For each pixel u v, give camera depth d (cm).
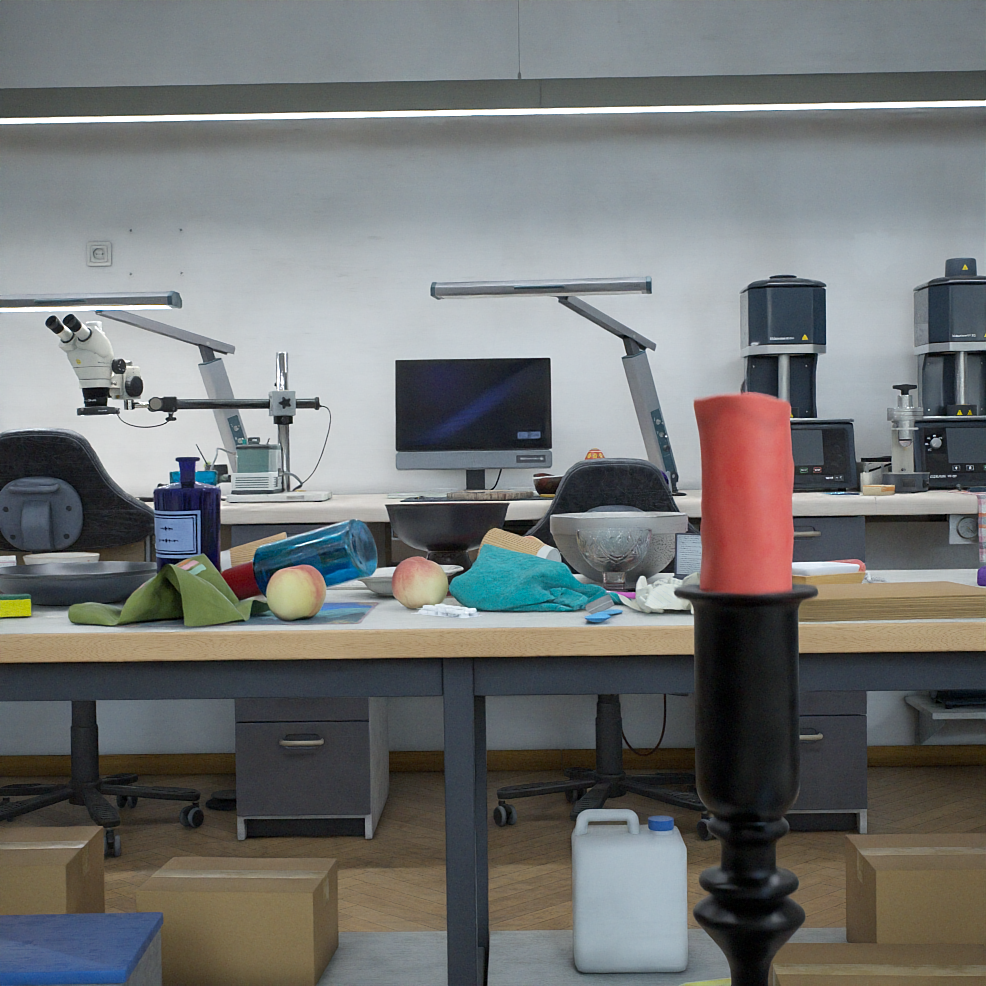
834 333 532.0
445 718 210.9
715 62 530.3
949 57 529.0
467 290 470.1
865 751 438.1
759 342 490.4
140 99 461.3
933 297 491.6
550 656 211.3
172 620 219.8
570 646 205.4
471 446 512.4
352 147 533.0
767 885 51.8
